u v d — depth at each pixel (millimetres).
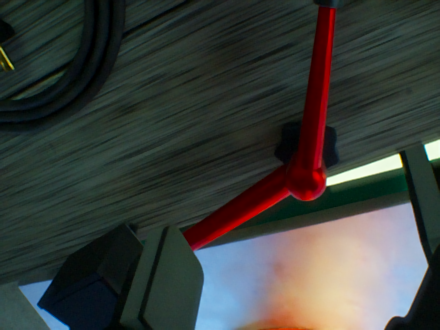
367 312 494
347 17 316
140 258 157
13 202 445
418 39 314
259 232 474
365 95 339
